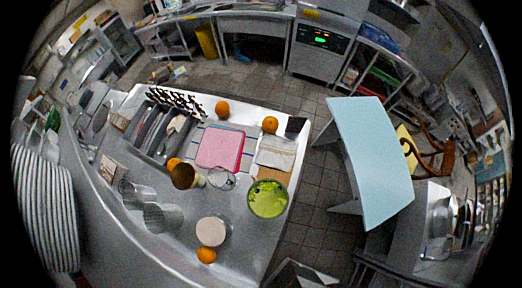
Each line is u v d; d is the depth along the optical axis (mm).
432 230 355
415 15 498
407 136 1020
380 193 564
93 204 88
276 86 1799
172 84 1906
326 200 1247
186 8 1358
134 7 1629
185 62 2126
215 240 351
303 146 565
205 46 1802
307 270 827
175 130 599
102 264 54
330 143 1478
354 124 724
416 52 972
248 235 438
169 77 1987
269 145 561
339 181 1313
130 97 725
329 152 1438
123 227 87
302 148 562
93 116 716
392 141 678
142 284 60
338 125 721
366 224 510
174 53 1983
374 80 1708
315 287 547
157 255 84
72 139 133
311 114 1624
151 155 534
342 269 932
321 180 1327
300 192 1289
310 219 1184
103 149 570
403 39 971
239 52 1854
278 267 975
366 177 604
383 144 672
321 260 1005
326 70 1512
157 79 2001
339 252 1020
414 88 1157
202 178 460
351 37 995
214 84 1842
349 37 1006
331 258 1003
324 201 1244
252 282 359
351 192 1261
